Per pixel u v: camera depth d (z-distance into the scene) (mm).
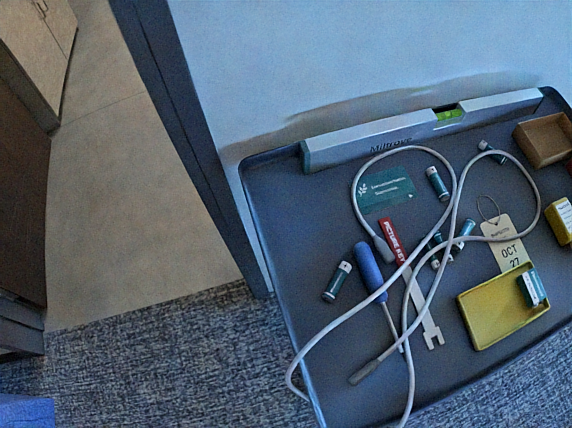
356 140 453
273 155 491
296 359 361
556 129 509
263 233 457
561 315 380
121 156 1490
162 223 1335
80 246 1312
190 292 1215
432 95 527
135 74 1729
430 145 503
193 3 291
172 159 1461
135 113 1597
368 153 489
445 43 427
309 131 524
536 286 381
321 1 330
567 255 415
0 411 768
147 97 1638
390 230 444
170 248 1289
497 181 472
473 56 463
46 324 1174
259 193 482
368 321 403
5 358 1039
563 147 492
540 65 517
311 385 375
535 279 385
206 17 310
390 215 458
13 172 1164
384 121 462
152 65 325
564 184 464
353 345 392
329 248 444
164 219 1342
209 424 1020
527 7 385
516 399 970
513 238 427
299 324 406
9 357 1040
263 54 375
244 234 730
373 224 454
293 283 428
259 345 1128
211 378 1087
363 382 373
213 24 320
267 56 379
